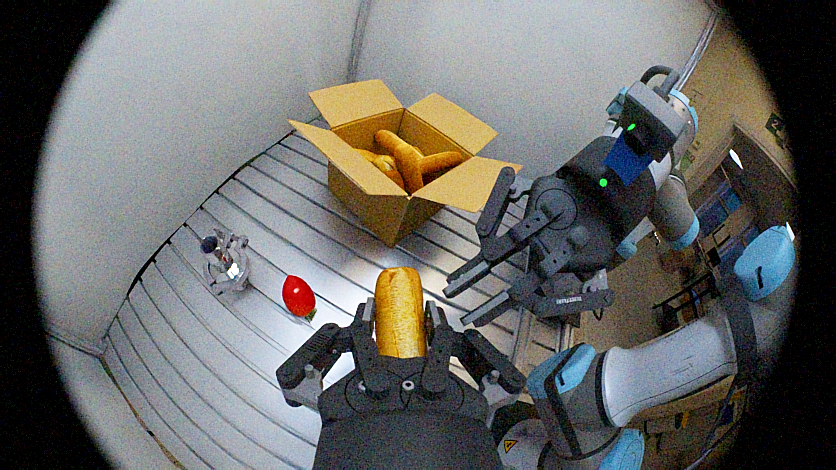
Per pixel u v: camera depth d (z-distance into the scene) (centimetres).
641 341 168.6
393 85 65.5
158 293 25.2
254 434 20.6
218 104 30.8
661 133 6.6
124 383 12.1
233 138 39.7
